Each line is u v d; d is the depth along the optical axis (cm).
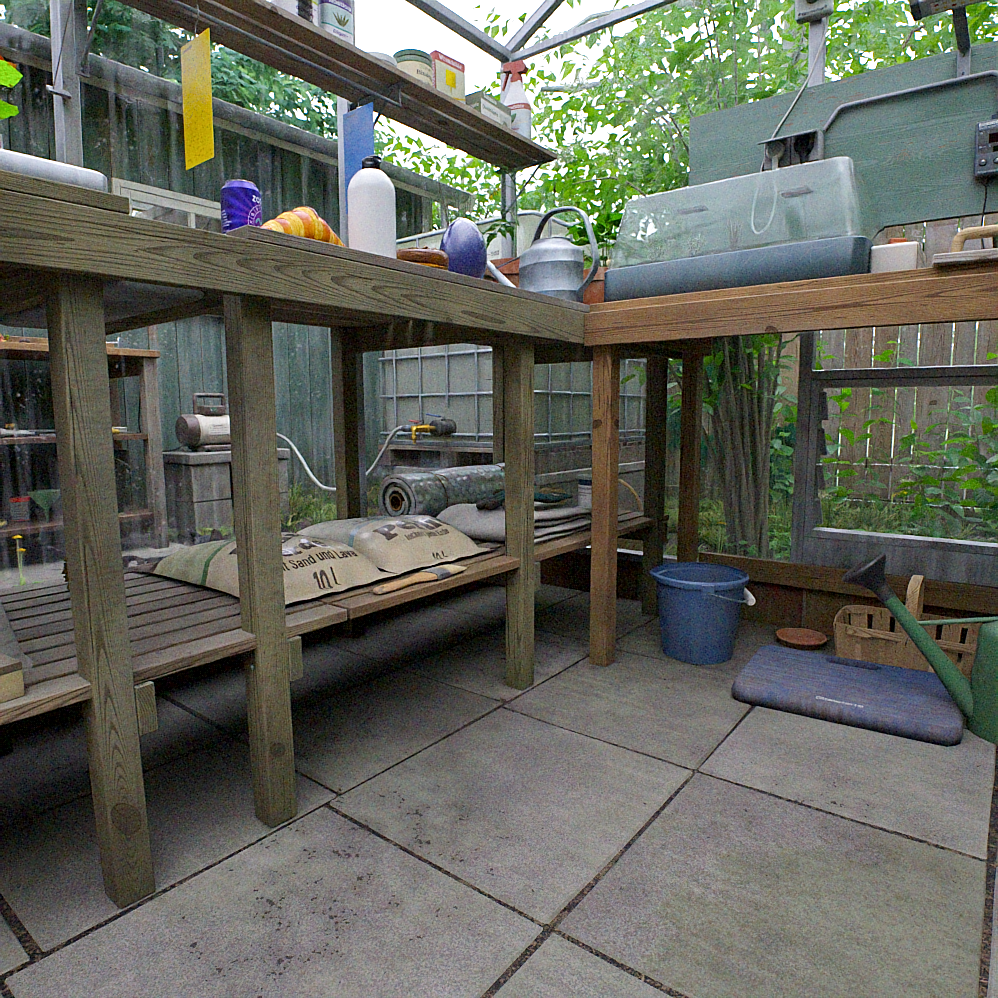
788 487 305.2
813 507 169.4
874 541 161.0
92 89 294.6
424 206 463.0
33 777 103.1
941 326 293.2
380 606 105.0
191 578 112.1
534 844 87.6
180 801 97.4
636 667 149.4
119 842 74.5
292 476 398.0
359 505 168.8
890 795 97.1
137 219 68.9
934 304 102.0
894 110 146.9
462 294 110.1
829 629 170.1
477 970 67.1
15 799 96.9
